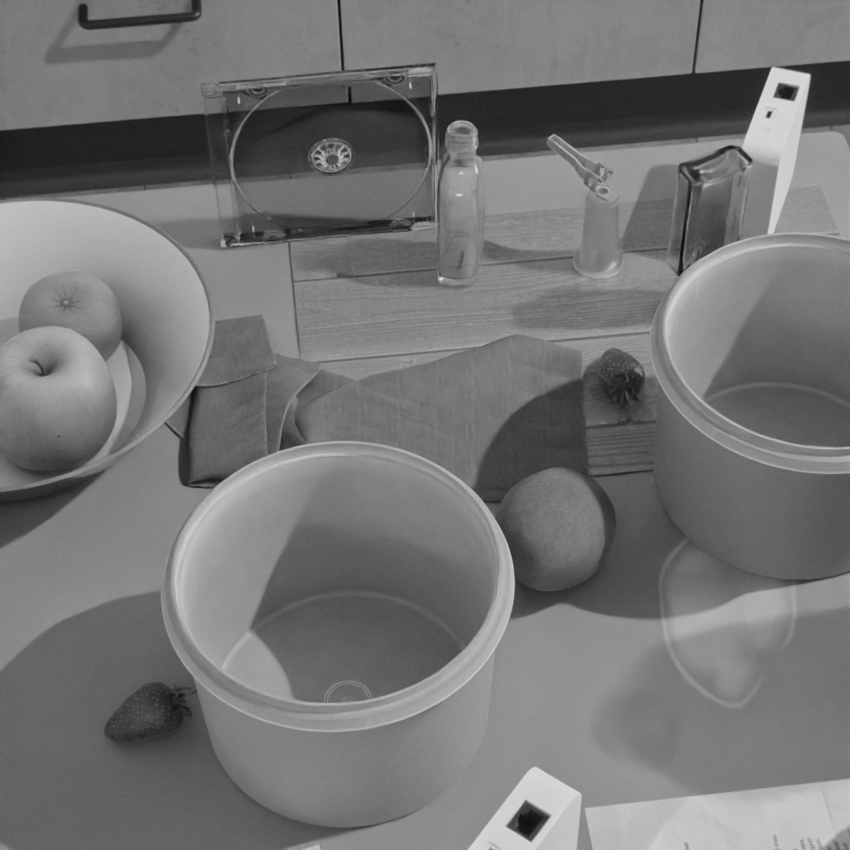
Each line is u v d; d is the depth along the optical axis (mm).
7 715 949
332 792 873
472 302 1146
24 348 1028
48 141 2310
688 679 958
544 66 2214
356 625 981
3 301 1132
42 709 951
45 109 2175
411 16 2137
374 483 931
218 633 947
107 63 2136
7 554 1020
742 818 903
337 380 1092
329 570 982
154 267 1105
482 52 2187
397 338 1126
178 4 2087
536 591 998
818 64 2362
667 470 1005
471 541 908
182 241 1189
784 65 2255
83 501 1044
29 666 969
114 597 999
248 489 912
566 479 974
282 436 1046
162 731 926
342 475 929
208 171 2362
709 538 999
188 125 2317
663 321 965
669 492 1013
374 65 2183
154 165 2355
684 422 955
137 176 2356
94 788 920
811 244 1012
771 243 1012
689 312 1011
